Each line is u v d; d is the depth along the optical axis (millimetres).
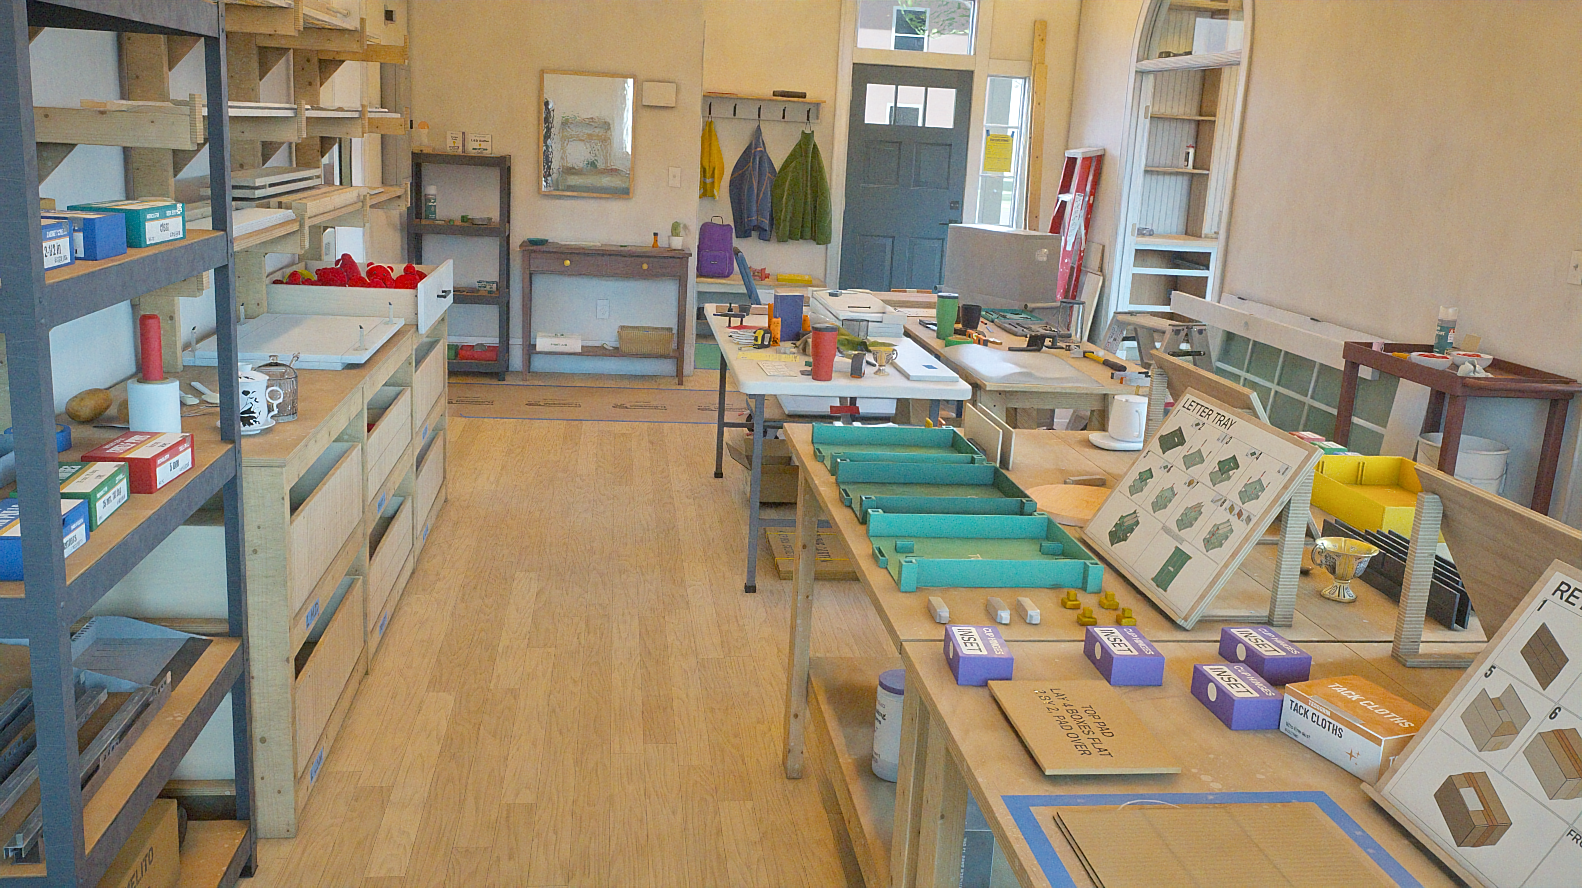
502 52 7712
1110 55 9181
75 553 1851
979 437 2923
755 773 3233
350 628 3413
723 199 9767
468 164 7497
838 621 4271
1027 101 9888
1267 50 6955
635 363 8216
